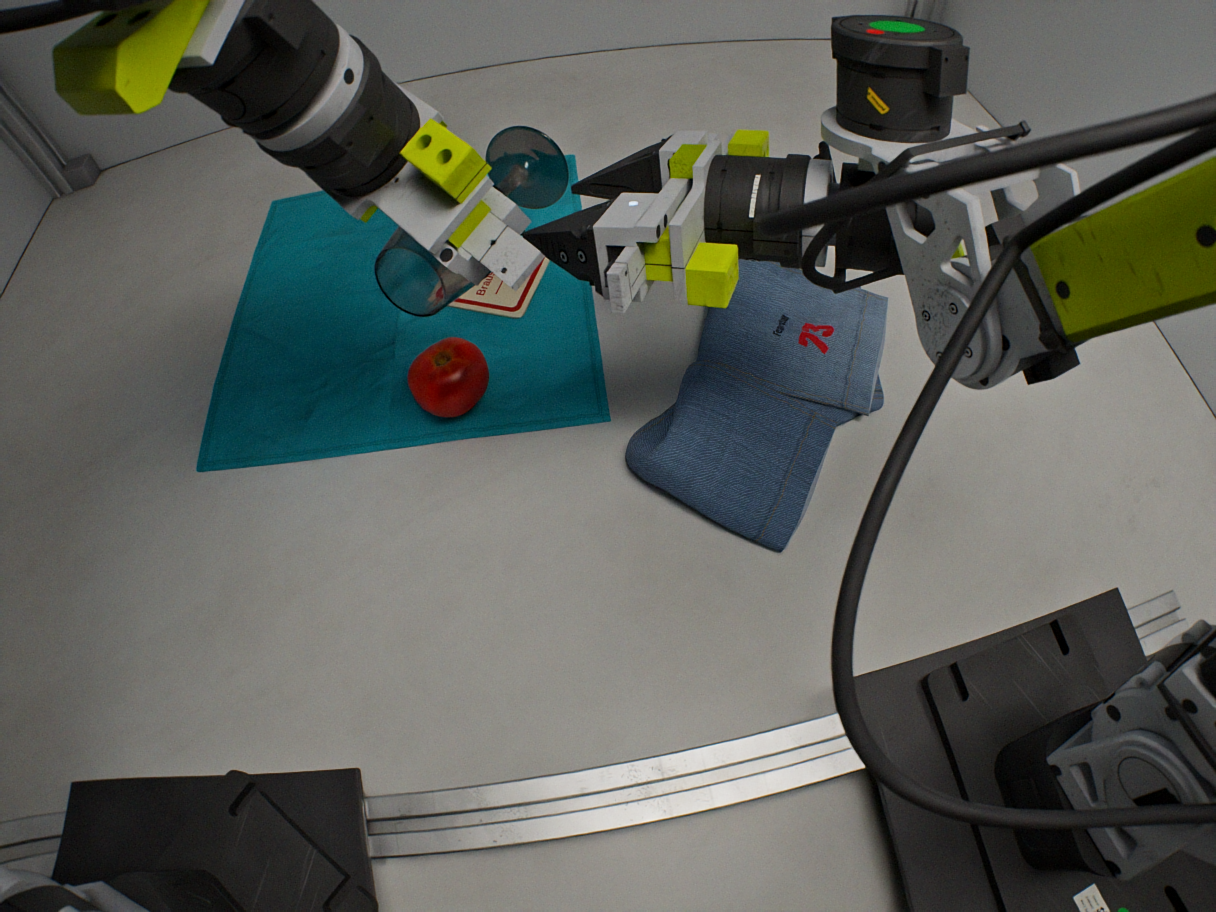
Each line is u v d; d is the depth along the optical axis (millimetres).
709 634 463
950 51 241
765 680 445
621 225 312
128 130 779
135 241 712
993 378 267
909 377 574
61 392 590
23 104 697
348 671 450
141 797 352
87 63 155
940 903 321
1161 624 412
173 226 720
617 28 853
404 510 516
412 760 418
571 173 724
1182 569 467
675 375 578
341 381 581
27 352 624
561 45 861
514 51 855
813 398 551
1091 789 270
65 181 773
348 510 516
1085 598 462
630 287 313
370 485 528
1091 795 268
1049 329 219
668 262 324
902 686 394
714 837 391
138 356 610
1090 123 633
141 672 441
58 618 461
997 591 470
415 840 356
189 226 716
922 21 275
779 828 392
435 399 514
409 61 831
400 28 785
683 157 345
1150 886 306
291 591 481
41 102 706
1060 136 120
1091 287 195
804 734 387
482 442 547
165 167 796
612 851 388
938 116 272
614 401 565
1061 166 252
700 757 383
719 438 499
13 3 617
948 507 508
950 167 133
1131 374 575
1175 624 405
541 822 363
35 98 700
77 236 732
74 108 168
